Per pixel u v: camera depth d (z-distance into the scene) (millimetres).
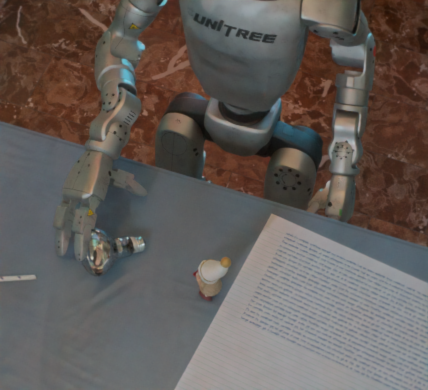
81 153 1641
